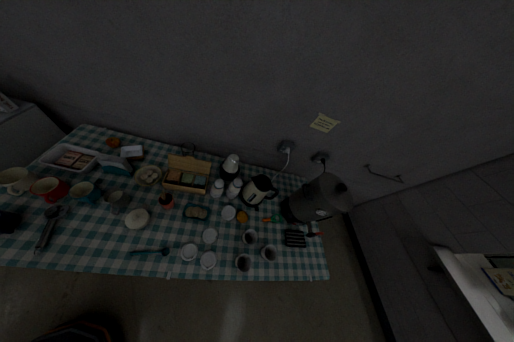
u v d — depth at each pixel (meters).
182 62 0.586
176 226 0.689
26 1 0.436
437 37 0.462
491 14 0.404
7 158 0.644
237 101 0.731
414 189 1.387
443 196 1.186
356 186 1.461
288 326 1.113
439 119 0.733
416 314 1.151
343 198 0.611
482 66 0.518
